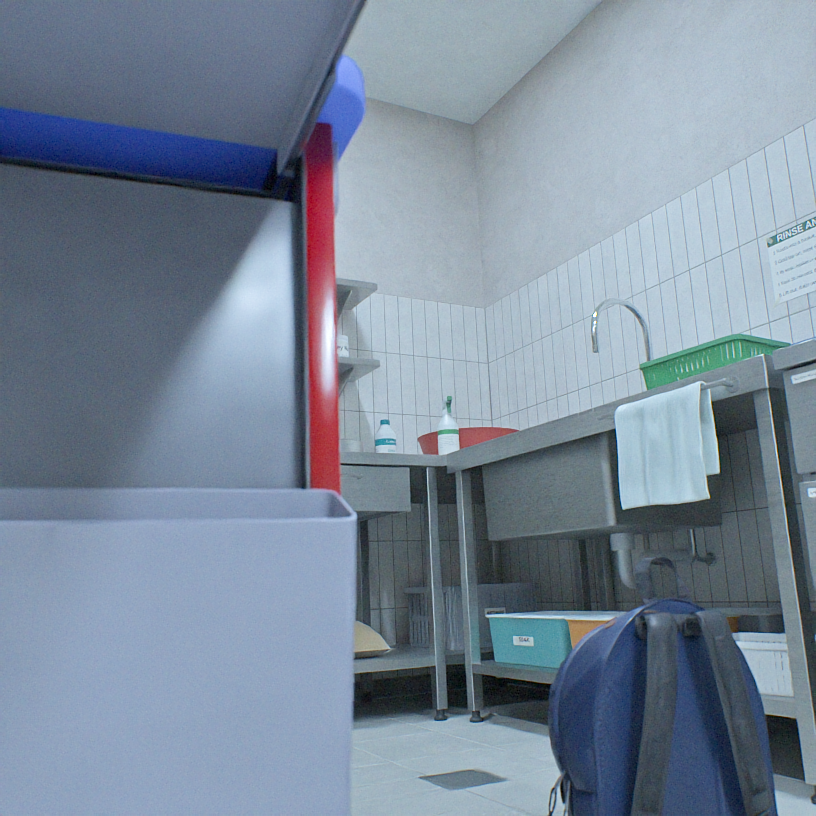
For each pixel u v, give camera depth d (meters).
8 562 0.565
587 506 2.221
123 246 0.741
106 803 0.563
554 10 3.250
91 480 0.688
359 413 3.413
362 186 3.657
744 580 2.441
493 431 3.024
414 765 1.978
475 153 3.997
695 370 1.961
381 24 3.290
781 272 2.392
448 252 3.802
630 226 2.981
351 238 3.574
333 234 0.798
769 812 1.155
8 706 0.552
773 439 1.640
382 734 2.408
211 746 0.593
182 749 0.586
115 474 0.696
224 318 0.760
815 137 2.322
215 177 0.921
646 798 1.078
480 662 2.581
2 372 0.682
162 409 0.722
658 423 1.811
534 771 1.869
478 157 3.969
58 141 0.836
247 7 0.621
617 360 2.997
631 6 3.052
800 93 2.375
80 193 0.737
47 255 0.715
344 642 0.640
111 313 0.724
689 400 1.743
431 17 3.261
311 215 0.793
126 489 0.674
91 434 0.696
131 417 0.711
